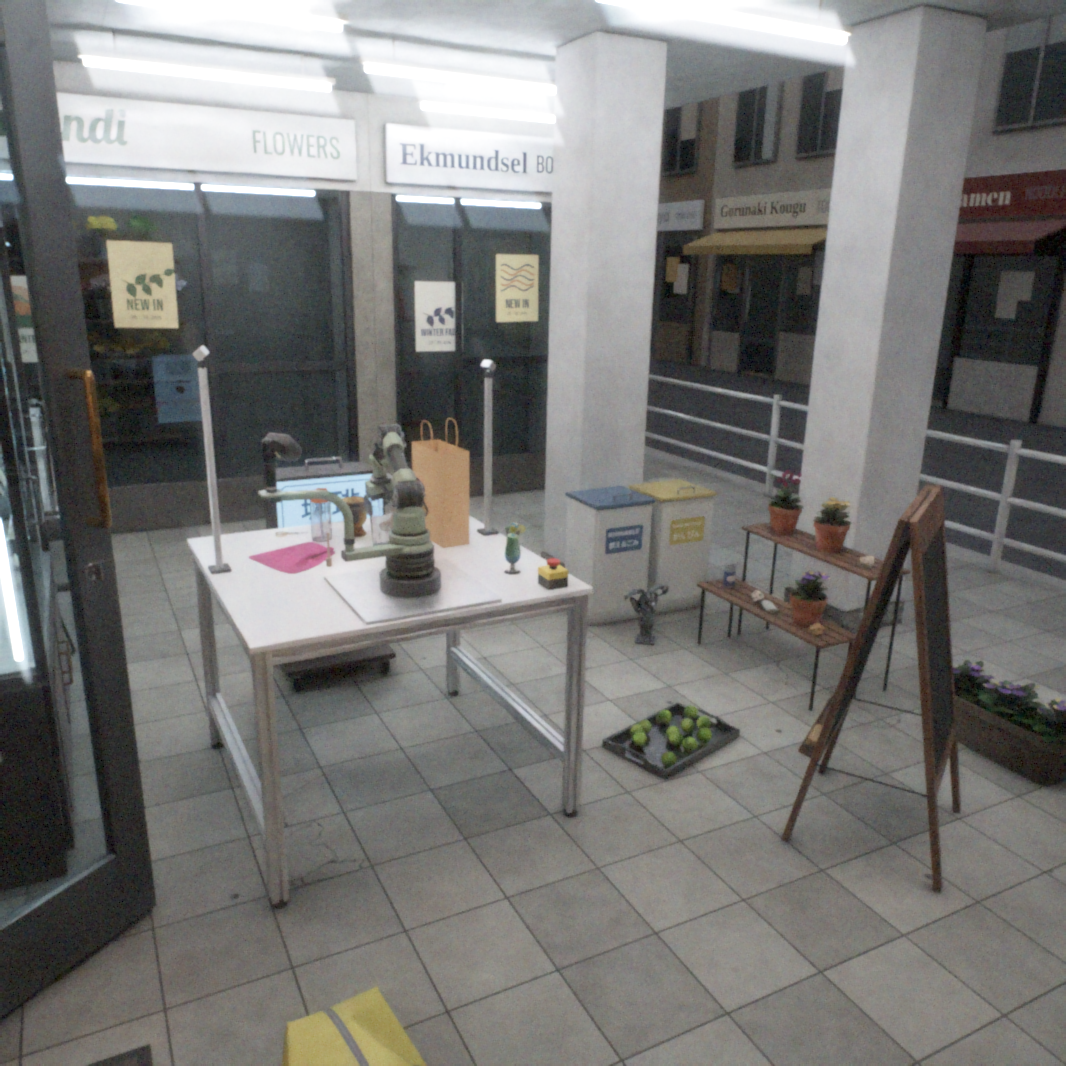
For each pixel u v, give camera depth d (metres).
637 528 4.394
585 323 4.465
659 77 4.282
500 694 3.229
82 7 3.888
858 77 3.907
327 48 4.541
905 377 4.105
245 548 2.965
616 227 4.391
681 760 3.173
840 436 4.239
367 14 3.905
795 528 4.200
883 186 3.857
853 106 3.949
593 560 4.339
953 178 3.912
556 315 4.715
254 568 2.774
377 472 2.874
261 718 2.279
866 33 3.843
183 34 4.318
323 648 2.321
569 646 2.732
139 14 3.980
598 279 4.422
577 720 2.800
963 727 3.360
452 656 3.600
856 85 3.921
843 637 3.594
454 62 4.796
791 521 4.056
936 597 2.662
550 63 4.773
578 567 4.478
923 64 3.667
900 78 3.719
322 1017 1.694
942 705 2.719
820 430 4.348
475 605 2.500
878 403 4.070
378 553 2.480
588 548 4.366
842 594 4.345
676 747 3.312
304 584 2.645
